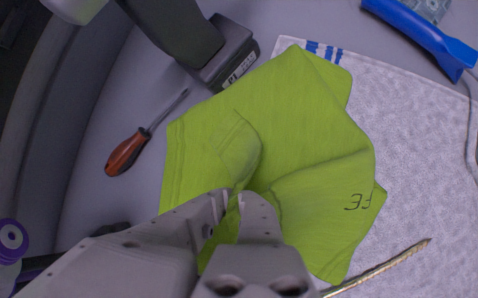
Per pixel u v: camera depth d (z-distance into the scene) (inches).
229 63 8.59
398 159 7.55
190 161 9.71
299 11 9.71
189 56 7.38
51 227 11.28
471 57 5.89
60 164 11.06
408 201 7.21
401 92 7.84
